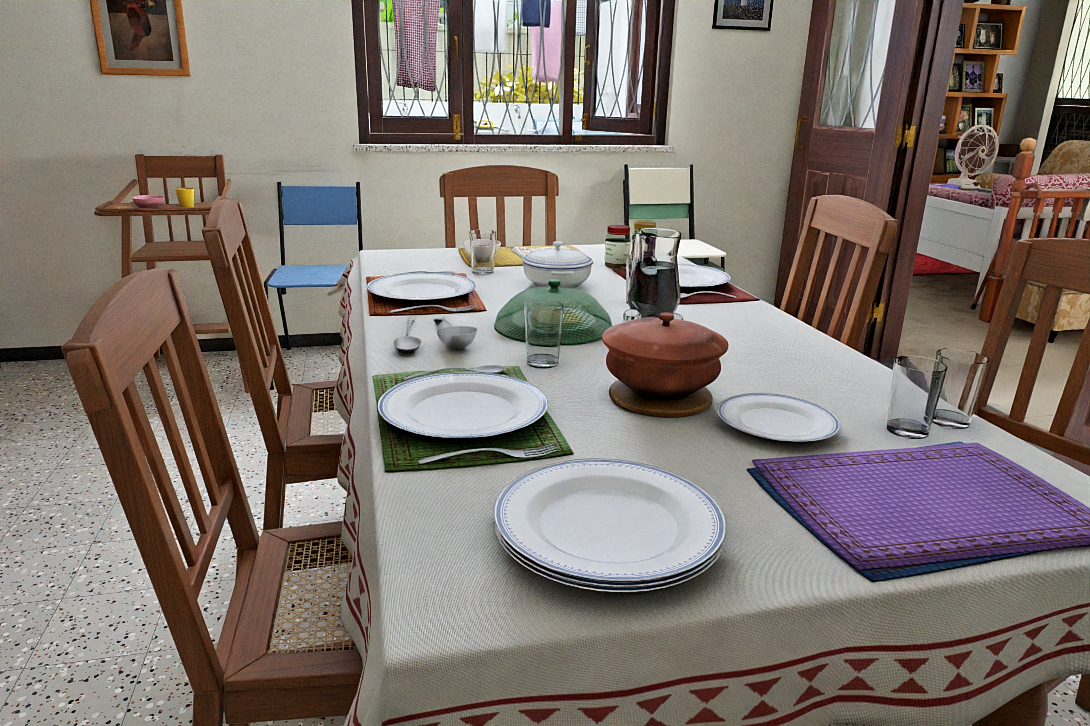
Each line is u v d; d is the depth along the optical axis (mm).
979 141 6520
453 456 1063
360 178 3574
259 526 2262
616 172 3841
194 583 1075
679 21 3665
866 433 1171
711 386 1340
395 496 963
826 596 793
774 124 3946
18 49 3108
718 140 3907
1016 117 8175
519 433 1137
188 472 1155
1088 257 1540
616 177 3850
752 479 1026
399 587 791
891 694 806
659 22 3730
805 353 1518
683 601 780
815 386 1351
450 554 848
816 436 1119
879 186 3501
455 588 792
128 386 995
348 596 969
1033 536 899
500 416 1179
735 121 3894
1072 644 879
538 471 964
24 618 1860
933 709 811
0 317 3423
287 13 3282
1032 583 842
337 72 3402
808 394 1315
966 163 6571
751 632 767
